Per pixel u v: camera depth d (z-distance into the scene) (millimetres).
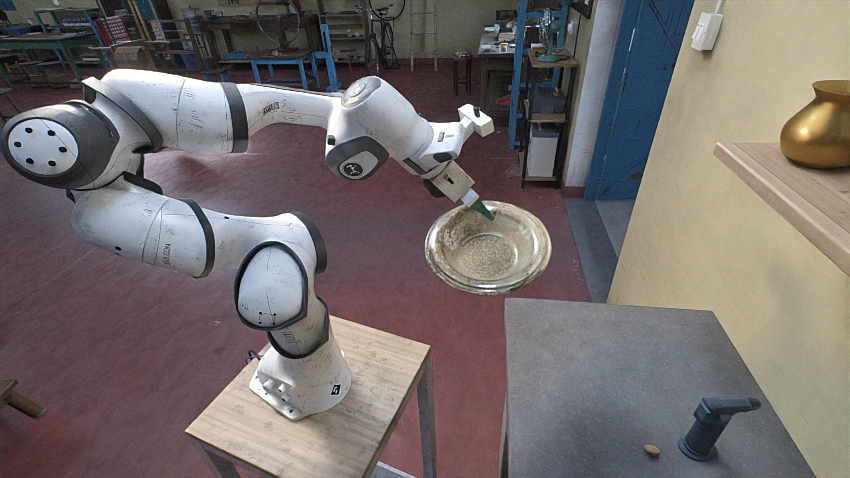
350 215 3152
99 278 2618
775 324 874
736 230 1019
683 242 1280
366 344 997
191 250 623
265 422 838
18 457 1676
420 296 2363
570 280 2431
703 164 1187
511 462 790
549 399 898
